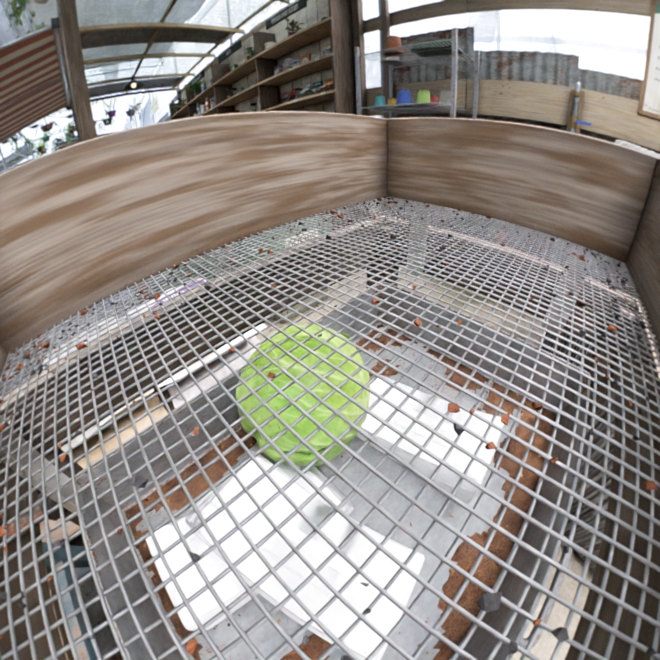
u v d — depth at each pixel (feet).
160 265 0.623
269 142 0.687
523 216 0.792
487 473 0.988
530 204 0.754
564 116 3.270
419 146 0.942
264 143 0.678
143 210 0.535
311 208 0.908
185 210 0.612
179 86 12.579
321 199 0.922
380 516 0.913
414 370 1.511
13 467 0.323
